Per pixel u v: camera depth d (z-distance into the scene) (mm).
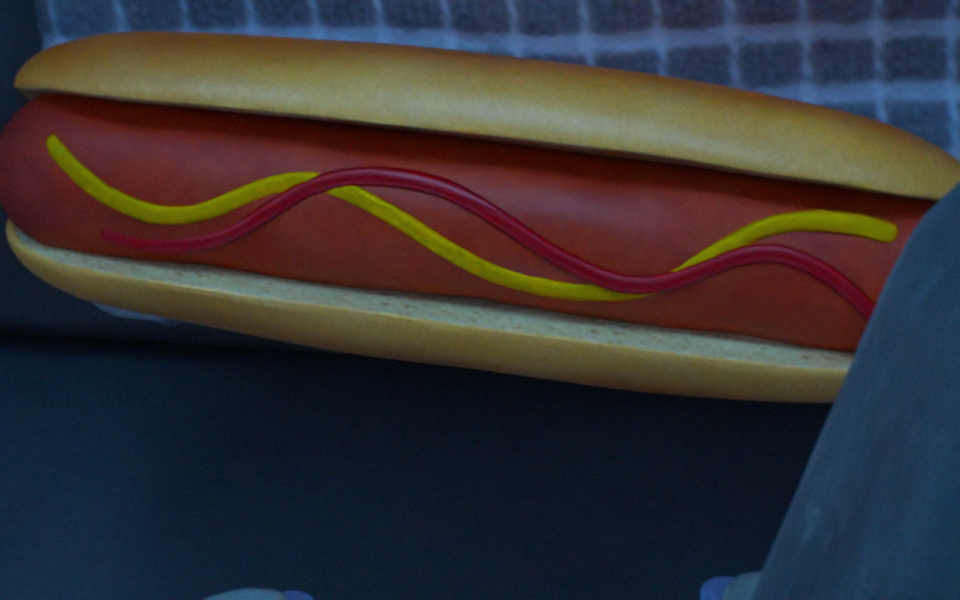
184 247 330
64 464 466
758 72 340
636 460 460
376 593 434
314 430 471
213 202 326
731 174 327
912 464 59
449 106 320
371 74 323
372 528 448
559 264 322
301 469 462
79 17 359
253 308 331
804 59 339
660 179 325
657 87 323
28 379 487
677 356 325
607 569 437
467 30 344
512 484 456
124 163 327
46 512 455
